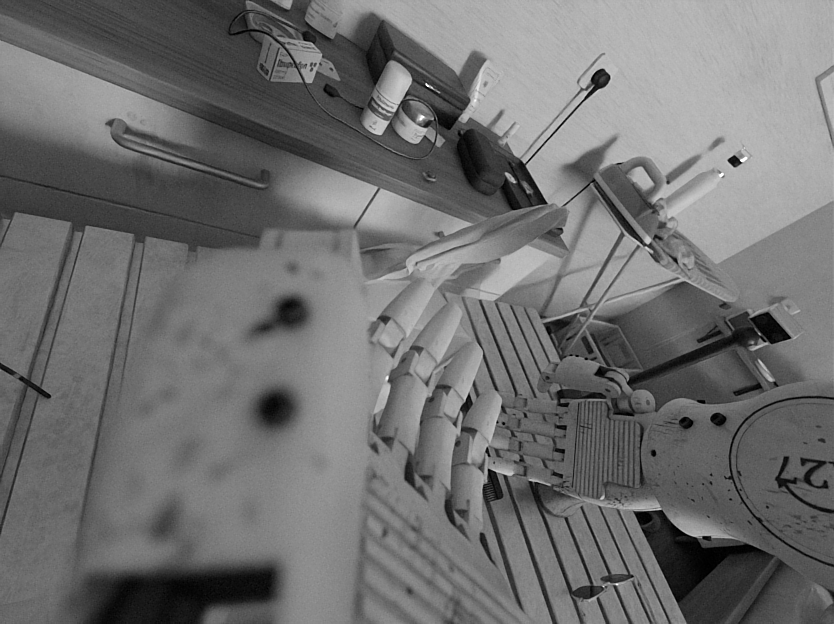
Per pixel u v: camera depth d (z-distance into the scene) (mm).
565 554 447
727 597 1217
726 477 157
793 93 1128
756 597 1280
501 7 755
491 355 582
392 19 731
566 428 303
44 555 216
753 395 1912
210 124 426
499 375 566
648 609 477
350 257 51
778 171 1463
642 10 820
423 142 673
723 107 1115
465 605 63
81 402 263
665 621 483
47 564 215
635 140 1152
